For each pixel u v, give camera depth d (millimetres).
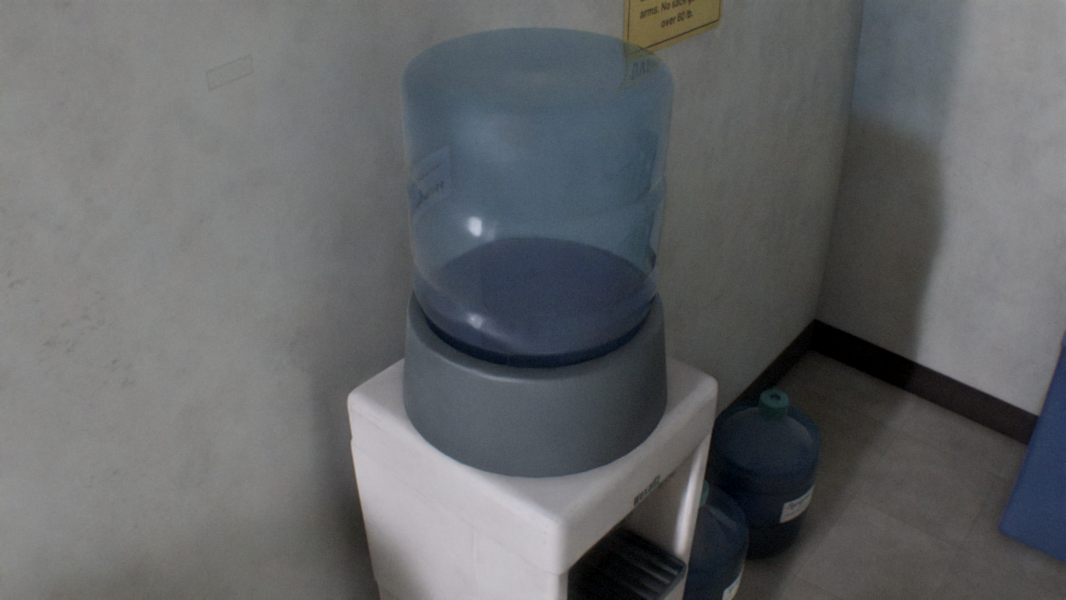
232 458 1031
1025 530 1933
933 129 2104
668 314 1799
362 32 961
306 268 1025
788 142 1979
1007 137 1976
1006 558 1922
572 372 894
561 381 888
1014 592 1832
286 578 1181
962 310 2248
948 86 2029
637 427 963
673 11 1420
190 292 905
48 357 788
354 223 1059
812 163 2142
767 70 1770
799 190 2132
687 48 1499
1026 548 1941
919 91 2087
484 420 915
